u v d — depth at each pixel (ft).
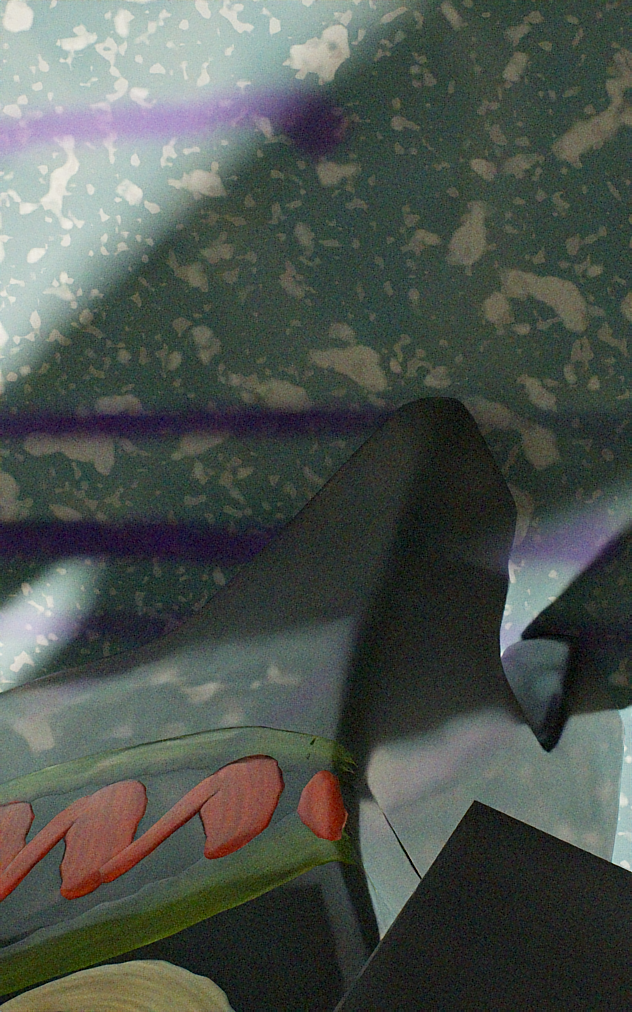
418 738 0.384
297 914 0.319
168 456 0.519
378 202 0.483
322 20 0.469
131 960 0.324
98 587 0.537
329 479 0.470
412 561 0.415
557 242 0.478
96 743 0.387
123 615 0.539
